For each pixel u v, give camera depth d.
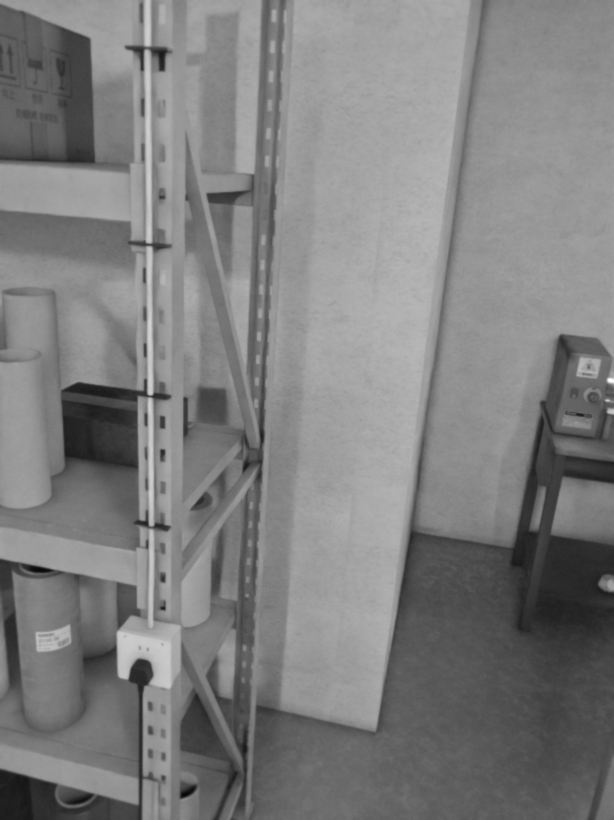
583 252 2.861
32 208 0.907
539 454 2.865
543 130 2.754
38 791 1.755
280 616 2.140
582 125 2.718
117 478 1.278
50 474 1.265
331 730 2.191
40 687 1.247
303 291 1.801
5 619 1.581
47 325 1.180
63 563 1.084
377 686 2.140
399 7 1.547
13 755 1.251
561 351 2.676
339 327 1.809
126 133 1.776
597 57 2.636
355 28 1.580
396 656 2.546
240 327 1.872
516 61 2.701
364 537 1.987
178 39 0.816
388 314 1.769
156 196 0.864
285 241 1.770
